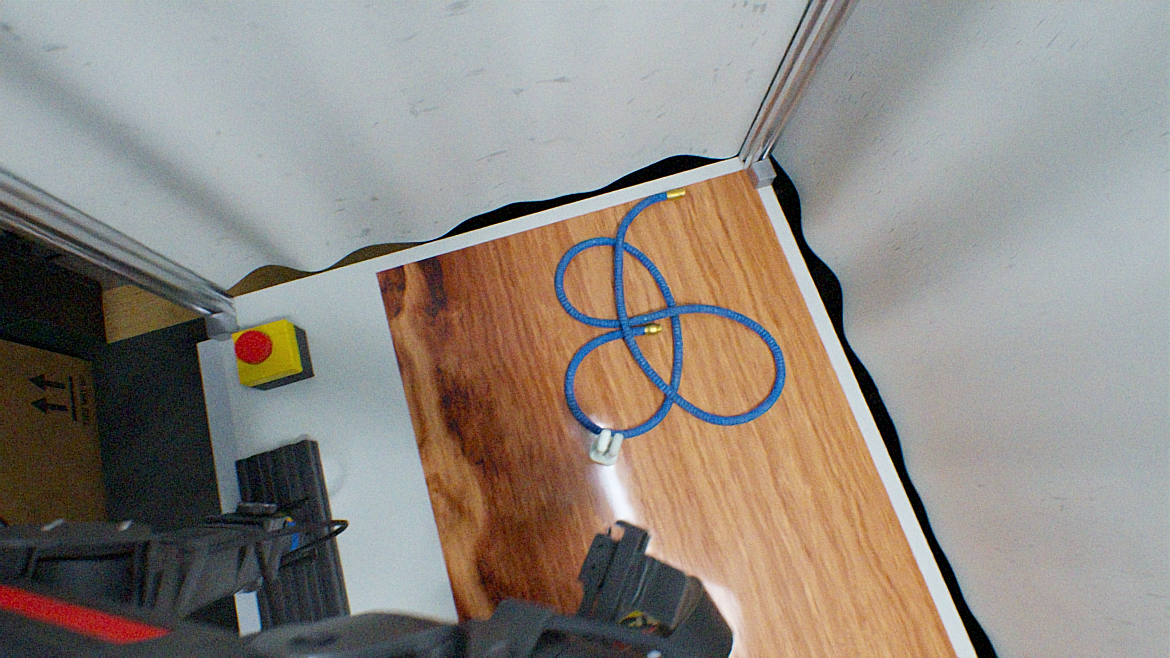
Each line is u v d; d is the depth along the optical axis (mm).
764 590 672
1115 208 378
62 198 519
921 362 633
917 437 679
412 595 669
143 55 414
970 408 579
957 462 610
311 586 642
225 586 442
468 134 620
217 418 722
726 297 762
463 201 743
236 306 755
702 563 679
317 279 766
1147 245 371
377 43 467
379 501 695
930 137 523
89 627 189
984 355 542
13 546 251
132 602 304
